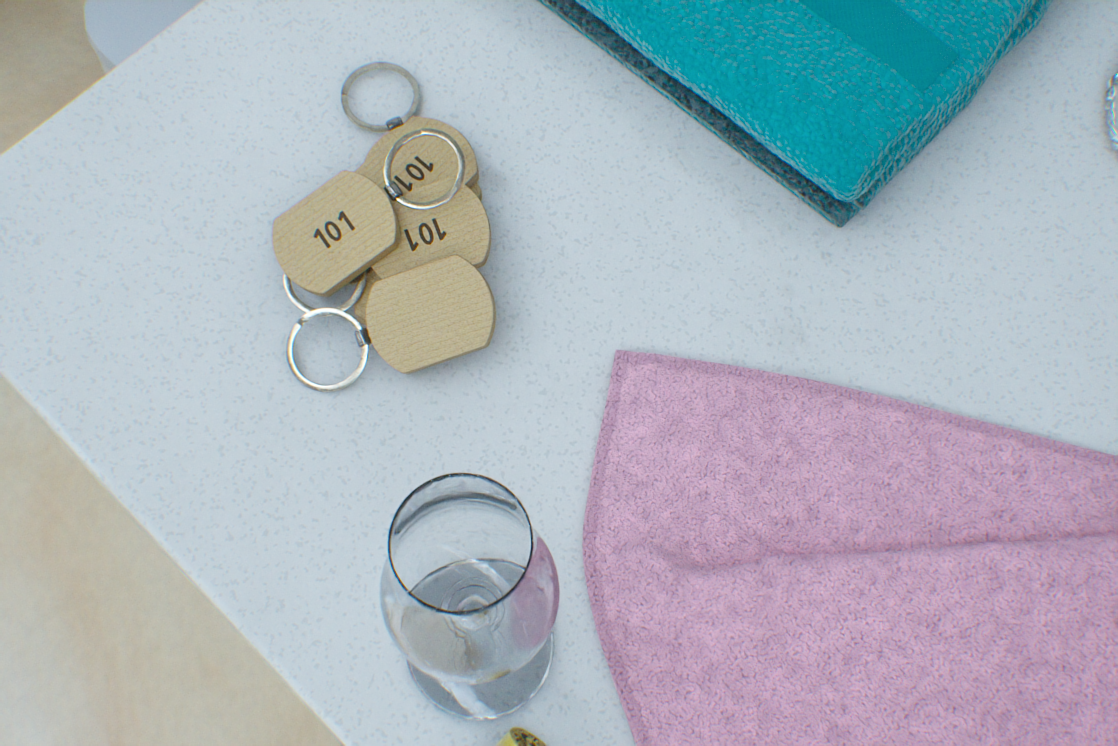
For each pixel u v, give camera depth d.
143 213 0.616
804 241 0.616
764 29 0.604
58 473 1.523
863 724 0.546
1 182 0.620
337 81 0.639
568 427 0.587
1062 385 0.596
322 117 0.633
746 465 0.580
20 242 0.611
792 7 0.608
